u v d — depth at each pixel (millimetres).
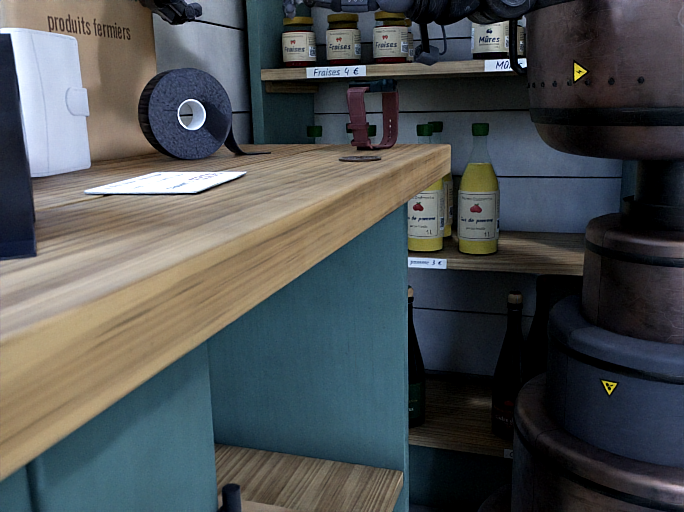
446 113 1657
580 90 769
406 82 1671
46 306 179
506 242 1537
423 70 1329
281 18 1529
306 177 462
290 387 850
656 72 702
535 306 1696
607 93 741
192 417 285
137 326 202
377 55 1391
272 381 856
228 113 644
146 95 603
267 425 873
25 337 160
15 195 268
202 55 1316
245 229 279
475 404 1664
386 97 716
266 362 852
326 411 841
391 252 767
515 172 1638
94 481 225
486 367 1773
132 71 680
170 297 219
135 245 253
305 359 834
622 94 729
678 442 813
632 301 848
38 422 165
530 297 1695
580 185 1598
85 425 219
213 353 874
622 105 733
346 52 1402
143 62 698
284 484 803
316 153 668
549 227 1642
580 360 871
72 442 214
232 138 653
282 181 443
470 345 1773
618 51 719
